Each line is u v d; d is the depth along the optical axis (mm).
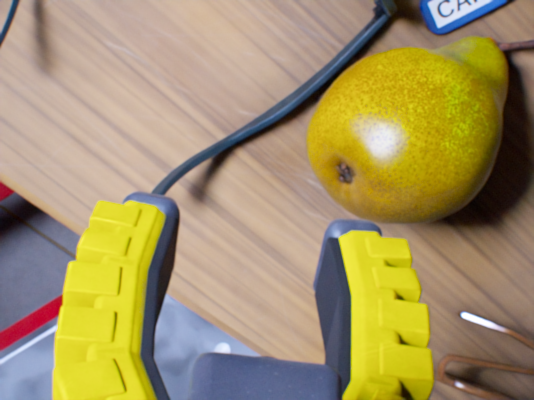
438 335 532
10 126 454
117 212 234
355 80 425
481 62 443
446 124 408
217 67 461
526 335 543
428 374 206
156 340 713
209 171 478
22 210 1367
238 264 498
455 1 463
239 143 476
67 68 449
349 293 226
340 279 230
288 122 476
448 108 410
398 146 407
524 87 490
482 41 458
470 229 513
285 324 514
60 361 204
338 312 222
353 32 466
